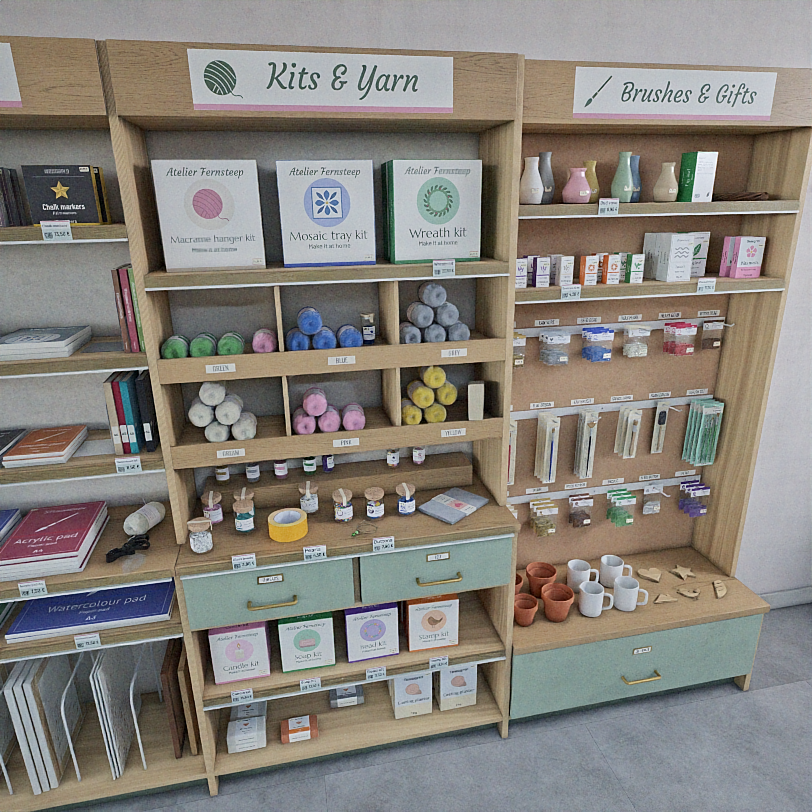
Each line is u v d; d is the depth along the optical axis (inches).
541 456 84.03
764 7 74.12
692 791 74.41
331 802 73.80
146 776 73.31
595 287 71.08
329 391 77.62
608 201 67.82
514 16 68.57
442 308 67.78
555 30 69.94
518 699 79.57
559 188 75.56
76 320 68.71
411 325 69.26
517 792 74.66
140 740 72.80
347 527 70.59
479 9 67.59
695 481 92.99
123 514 74.48
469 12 67.48
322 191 61.80
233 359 62.44
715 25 73.57
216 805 73.67
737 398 85.72
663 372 87.21
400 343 68.45
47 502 74.54
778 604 107.15
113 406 63.50
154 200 66.53
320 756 79.03
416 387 71.21
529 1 68.40
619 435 87.68
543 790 74.86
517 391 83.25
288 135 67.28
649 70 63.86
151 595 69.93
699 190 72.79
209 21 62.66
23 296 66.81
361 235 63.90
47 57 50.83
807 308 89.29
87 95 52.26
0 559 61.00
